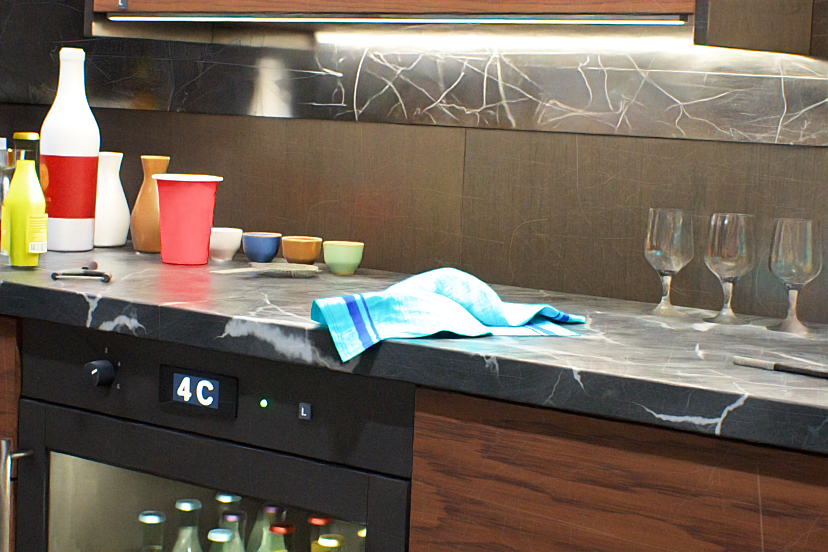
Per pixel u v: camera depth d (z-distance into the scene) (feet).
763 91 6.837
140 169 9.081
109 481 7.316
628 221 7.263
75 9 9.316
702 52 6.995
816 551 4.916
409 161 7.970
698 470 5.139
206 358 6.419
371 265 8.139
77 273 7.255
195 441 6.457
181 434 6.503
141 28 8.346
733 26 6.261
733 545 5.078
